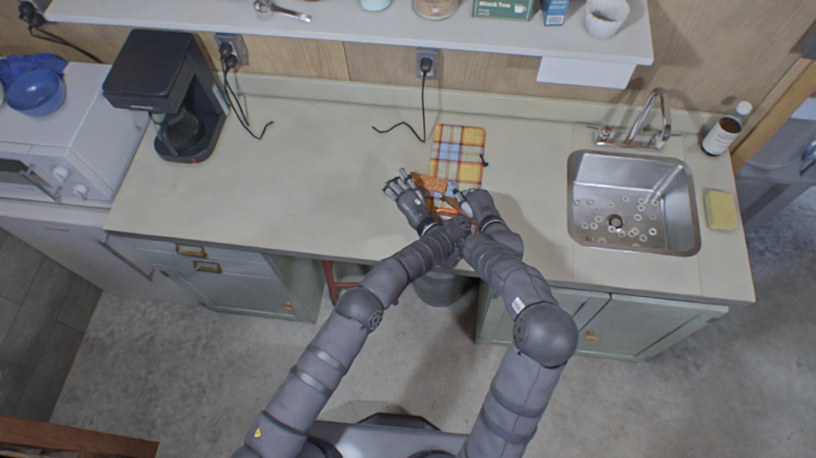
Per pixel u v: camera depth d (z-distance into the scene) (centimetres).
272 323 227.8
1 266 180.7
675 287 137.1
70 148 139.2
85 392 215.7
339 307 102.2
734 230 144.3
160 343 224.7
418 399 211.6
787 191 207.5
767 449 199.4
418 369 217.2
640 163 157.4
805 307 225.2
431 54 140.2
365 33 113.4
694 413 206.3
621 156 156.5
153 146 162.5
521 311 81.9
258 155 159.9
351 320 99.8
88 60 168.9
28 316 194.9
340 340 98.4
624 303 151.3
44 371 205.6
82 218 158.5
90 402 213.8
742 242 142.6
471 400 210.9
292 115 166.8
